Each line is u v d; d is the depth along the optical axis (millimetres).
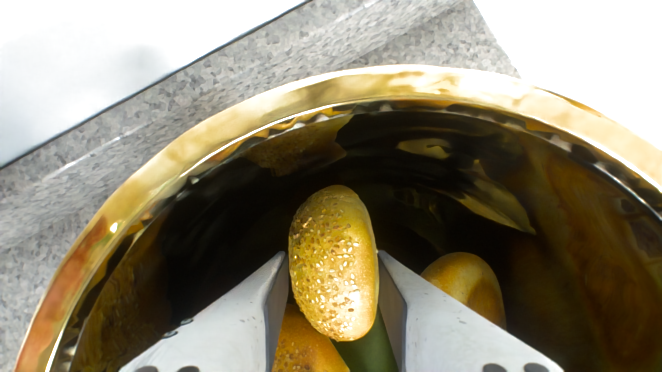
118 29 170
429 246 243
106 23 164
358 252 158
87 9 152
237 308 112
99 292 110
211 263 194
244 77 225
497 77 106
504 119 110
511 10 456
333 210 167
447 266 185
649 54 1201
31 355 101
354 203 172
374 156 176
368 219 172
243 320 105
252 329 105
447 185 200
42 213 254
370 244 162
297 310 197
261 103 107
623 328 153
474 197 197
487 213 202
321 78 107
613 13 915
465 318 103
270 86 255
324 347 181
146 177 105
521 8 470
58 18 149
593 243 148
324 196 178
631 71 1198
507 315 219
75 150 216
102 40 171
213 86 218
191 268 173
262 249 223
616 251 139
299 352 178
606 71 1199
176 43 200
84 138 216
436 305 113
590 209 136
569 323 186
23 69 163
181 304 179
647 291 135
